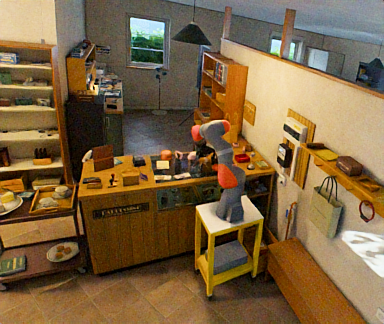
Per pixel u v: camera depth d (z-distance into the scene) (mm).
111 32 5449
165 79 6429
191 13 6242
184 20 6209
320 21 3513
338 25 3552
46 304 1897
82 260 2171
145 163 2489
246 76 3514
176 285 2372
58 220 2709
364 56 7365
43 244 2258
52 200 1990
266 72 3090
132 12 5545
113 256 2232
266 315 2296
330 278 2301
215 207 2350
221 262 2360
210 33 6662
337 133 2150
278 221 3015
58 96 2785
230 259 2414
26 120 2785
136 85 6098
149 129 5392
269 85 3043
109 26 5390
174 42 6254
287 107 2747
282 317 2308
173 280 2413
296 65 2561
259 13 4406
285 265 2326
